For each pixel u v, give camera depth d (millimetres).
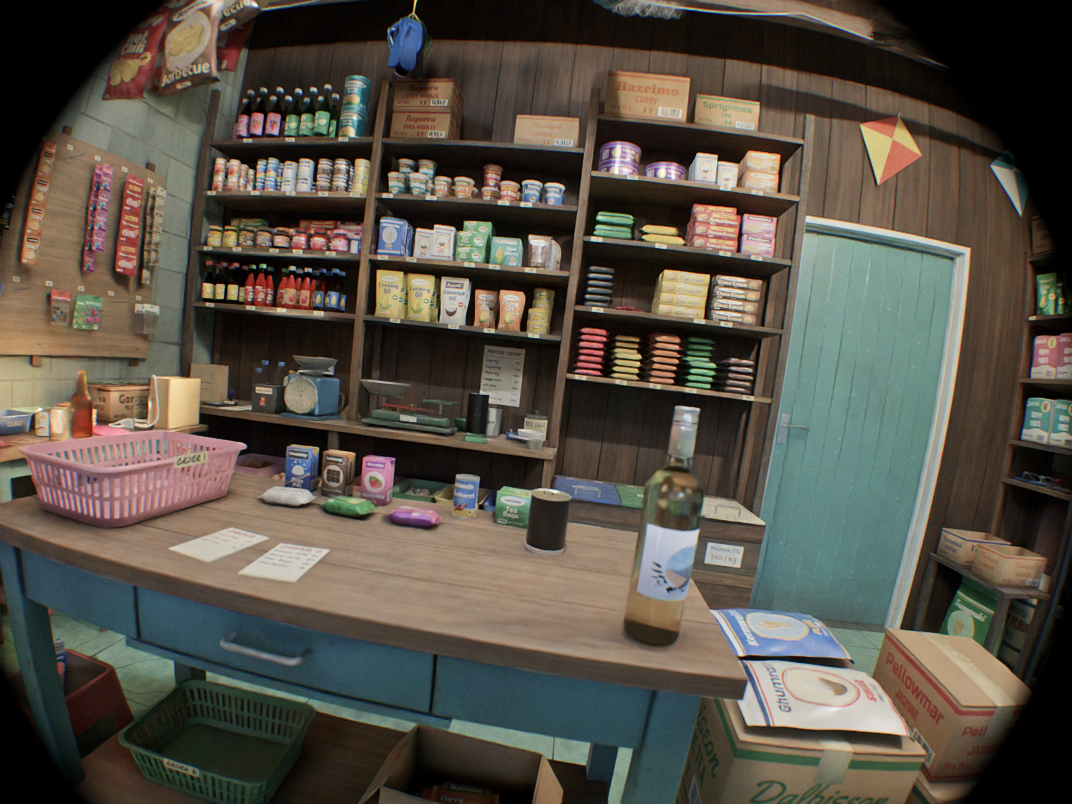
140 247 2023
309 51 2403
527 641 595
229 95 2394
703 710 842
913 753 621
